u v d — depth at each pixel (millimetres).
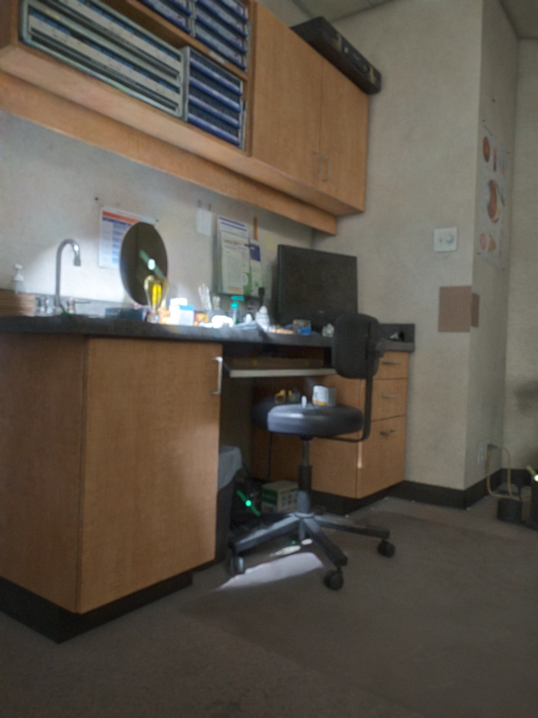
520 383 3295
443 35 2812
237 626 1498
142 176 2217
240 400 2764
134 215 2190
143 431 1464
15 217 1802
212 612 1573
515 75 3254
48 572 1400
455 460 2749
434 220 2827
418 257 2873
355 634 1478
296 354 2691
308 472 2025
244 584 1768
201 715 1133
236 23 2169
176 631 1466
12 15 1451
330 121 2718
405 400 2866
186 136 2044
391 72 2974
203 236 2510
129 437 1427
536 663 1367
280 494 2521
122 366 1401
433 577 1879
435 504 2797
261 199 2584
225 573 1857
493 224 2976
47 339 1416
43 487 1417
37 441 1436
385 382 2663
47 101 1706
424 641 1454
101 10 1673
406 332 2885
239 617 1549
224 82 2099
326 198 2801
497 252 3063
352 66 2747
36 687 1205
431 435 2821
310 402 2137
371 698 1210
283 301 2749
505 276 3224
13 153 1789
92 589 1351
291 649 1392
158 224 2293
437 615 1603
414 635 1484
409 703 1192
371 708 1176
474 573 1926
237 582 1782
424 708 1177
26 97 1651
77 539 1336
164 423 1523
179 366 1561
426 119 2858
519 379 3295
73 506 1343
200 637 1440
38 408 1435
